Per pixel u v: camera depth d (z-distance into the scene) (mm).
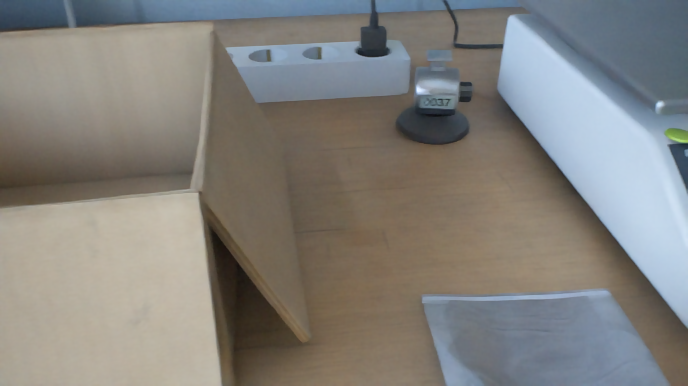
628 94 389
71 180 456
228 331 294
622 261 387
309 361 320
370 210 435
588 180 412
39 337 234
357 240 406
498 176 473
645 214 348
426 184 464
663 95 342
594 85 403
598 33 430
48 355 236
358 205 440
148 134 443
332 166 486
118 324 237
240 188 295
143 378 244
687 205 321
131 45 402
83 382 241
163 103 431
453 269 381
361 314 348
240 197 289
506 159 495
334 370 315
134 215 228
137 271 233
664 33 430
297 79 577
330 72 577
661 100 338
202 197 235
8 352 234
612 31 434
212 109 310
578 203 442
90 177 457
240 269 382
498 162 491
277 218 345
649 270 349
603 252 395
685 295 318
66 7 731
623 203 371
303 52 598
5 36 386
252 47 605
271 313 349
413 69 656
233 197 278
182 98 431
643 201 349
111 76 413
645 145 344
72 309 233
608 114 380
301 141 521
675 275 325
